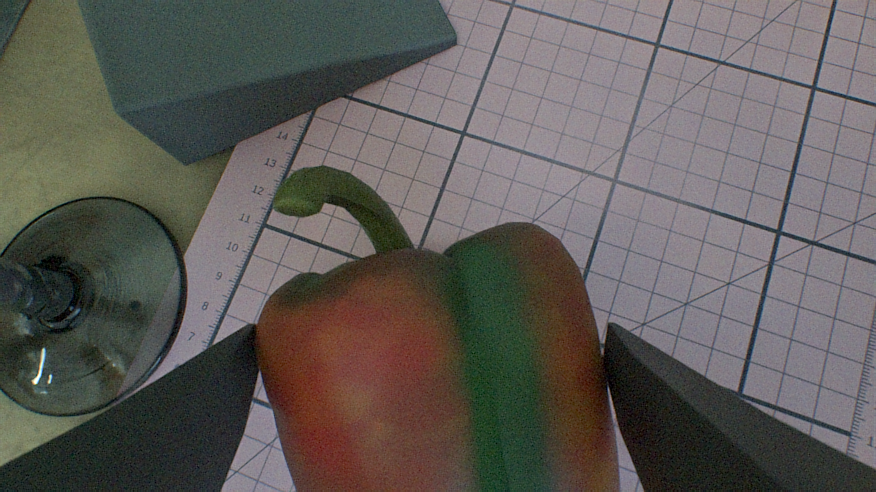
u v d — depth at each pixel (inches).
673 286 6.82
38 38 8.44
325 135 7.60
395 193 7.34
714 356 6.60
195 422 3.81
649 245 6.96
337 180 4.52
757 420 3.38
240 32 6.76
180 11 6.67
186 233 7.54
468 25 7.86
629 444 4.39
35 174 7.90
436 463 3.91
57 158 7.94
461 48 7.78
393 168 7.43
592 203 7.14
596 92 7.49
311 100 7.42
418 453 3.90
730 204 7.02
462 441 3.96
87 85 8.19
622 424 4.48
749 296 6.74
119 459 3.07
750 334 6.63
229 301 7.14
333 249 7.22
